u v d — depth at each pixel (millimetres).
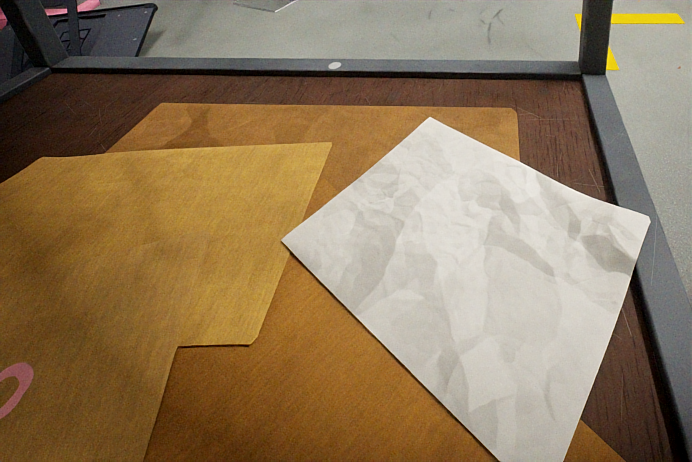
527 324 229
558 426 190
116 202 322
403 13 1085
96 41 934
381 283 252
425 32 985
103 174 349
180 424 200
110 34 952
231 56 936
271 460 186
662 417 193
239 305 246
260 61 488
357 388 208
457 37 954
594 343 220
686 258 468
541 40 920
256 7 1164
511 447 184
